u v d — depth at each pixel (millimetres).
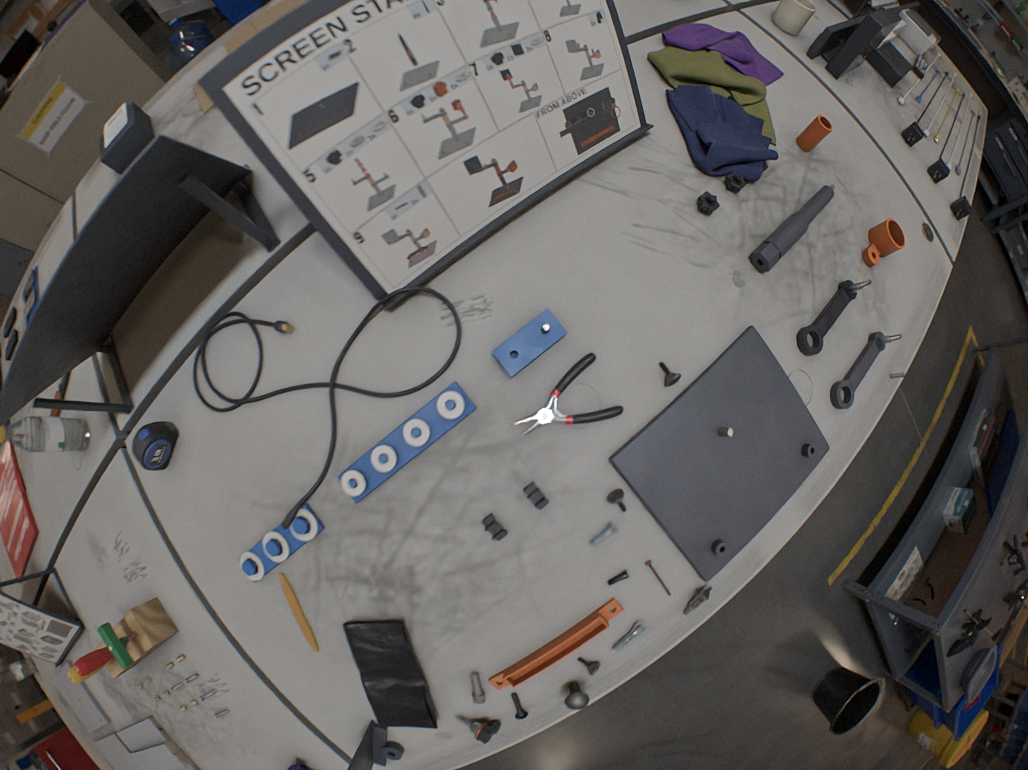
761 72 517
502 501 443
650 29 533
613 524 432
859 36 392
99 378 472
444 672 417
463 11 288
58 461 447
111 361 463
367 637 406
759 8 549
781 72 514
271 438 453
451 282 472
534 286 471
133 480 447
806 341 444
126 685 390
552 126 422
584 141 456
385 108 321
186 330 471
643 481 432
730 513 426
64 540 447
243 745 387
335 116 301
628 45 520
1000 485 1002
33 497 436
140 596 421
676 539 424
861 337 460
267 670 413
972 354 1303
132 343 471
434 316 468
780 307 466
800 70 524
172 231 407
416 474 448
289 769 346
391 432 446
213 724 391
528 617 426
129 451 451
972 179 509
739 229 479
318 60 258
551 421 447
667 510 428
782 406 439
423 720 379
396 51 288
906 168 501
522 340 443
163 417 457
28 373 230
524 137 415
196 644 414
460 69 330
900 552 1028
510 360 441
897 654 950
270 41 224
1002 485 1000
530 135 417
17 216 841
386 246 414
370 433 453
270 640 420
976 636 540
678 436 438
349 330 467
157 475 447
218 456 450
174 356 467
